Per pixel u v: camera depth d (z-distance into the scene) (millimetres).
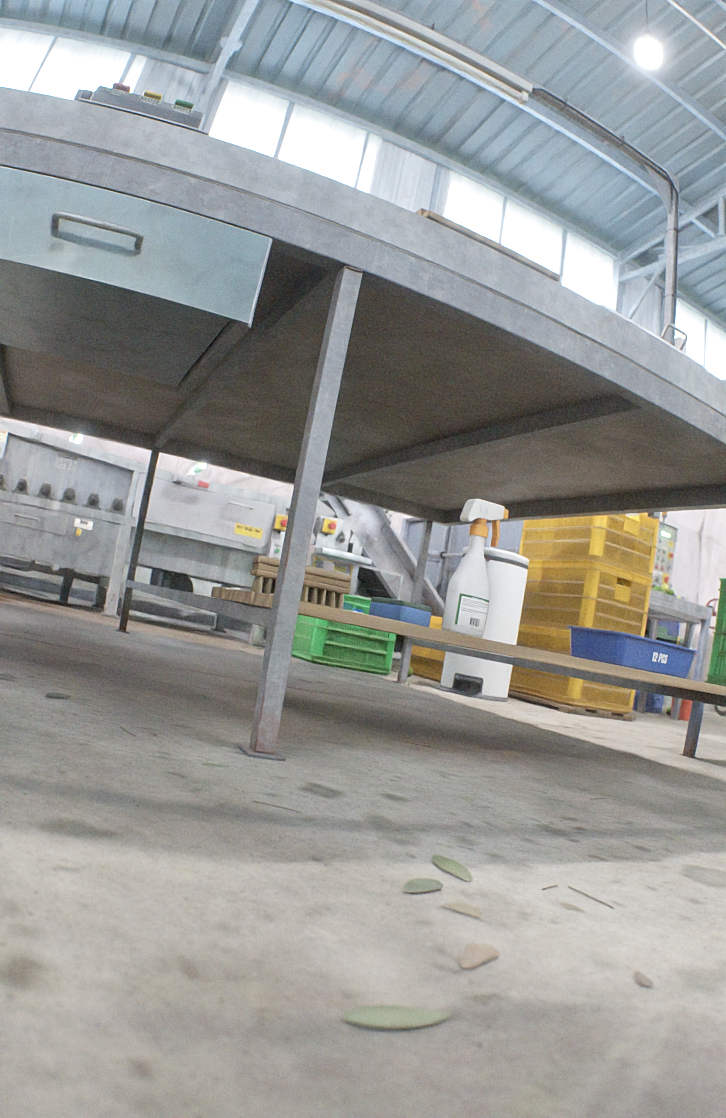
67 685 1170
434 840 724
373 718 1685
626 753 1882
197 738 1003
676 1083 291
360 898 519
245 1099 246
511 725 2144
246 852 570
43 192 798
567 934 503
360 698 2108
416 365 1518
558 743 1864
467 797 969
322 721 1461
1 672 1115
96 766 715
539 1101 275
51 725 842
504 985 402
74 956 324
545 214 6520
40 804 545
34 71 4410
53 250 813
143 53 4747
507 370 1437
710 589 7501
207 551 3710
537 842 781
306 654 3351
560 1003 383
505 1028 346
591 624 3195
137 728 968
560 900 584
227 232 916
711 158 5457
